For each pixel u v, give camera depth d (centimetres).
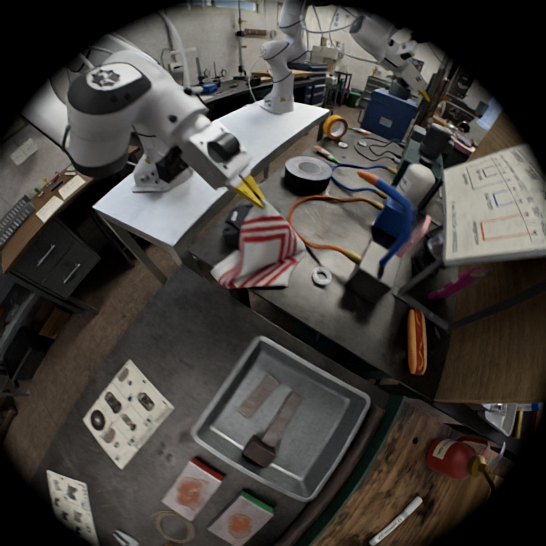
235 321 41.3
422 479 24.2
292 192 55.2
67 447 27.3
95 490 23.9
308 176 51.7
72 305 114.9
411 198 38.8
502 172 21.9
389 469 26.2
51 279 79.4
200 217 48.9
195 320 41.3
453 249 25.2
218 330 40.5
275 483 24.1
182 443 30.9
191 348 38.9
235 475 28.6
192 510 23.2
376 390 34.9
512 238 16.4
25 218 63.8
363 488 25.1
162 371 36.7
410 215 24.0
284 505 25.8
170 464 28.9
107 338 117.0
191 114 20.4
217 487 25.7
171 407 33.8
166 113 19.2
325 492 25.0
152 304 42.8
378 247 37.2
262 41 123.0
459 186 31.4
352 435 26.7
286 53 54.3
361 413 28.4
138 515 22.9
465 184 30.0
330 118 65.1
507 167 21.0
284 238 38.3
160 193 53.2
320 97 218.2
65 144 17.9
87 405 32.3
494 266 30.8
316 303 40.8
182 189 53.5
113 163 22.6
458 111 139.8
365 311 40.0
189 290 44.2
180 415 33.2
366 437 28.8
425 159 45.3
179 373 36.7
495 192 22.0
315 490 23.0
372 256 36.3
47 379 100.5
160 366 37.1
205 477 26.4
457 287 34.3
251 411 31.9
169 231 46.4
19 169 58.9
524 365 15.5
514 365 17.4
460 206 28.4
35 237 60.3
